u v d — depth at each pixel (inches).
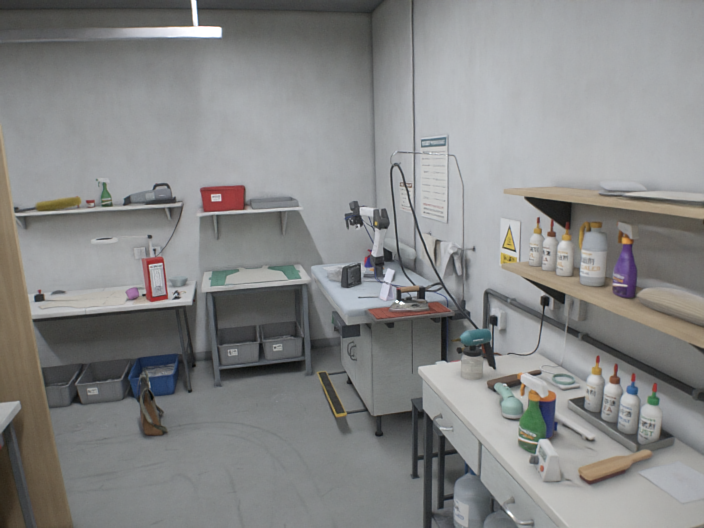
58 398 143.11
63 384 156.46
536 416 57.11
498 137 95.80
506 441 60.61
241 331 173.96
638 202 52.74
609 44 65.73
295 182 172.31
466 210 111.65
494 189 99.01
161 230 165.13
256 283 151.85
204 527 94.80
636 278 59.19
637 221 64.03
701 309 48.87
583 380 77.08
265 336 176.14
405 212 150.78
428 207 132.08
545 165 82.22
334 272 138.25
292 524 95.24
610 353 68.94
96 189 157.90
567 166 76.79
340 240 180.13
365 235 181.94
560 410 67.37
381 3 155.78
